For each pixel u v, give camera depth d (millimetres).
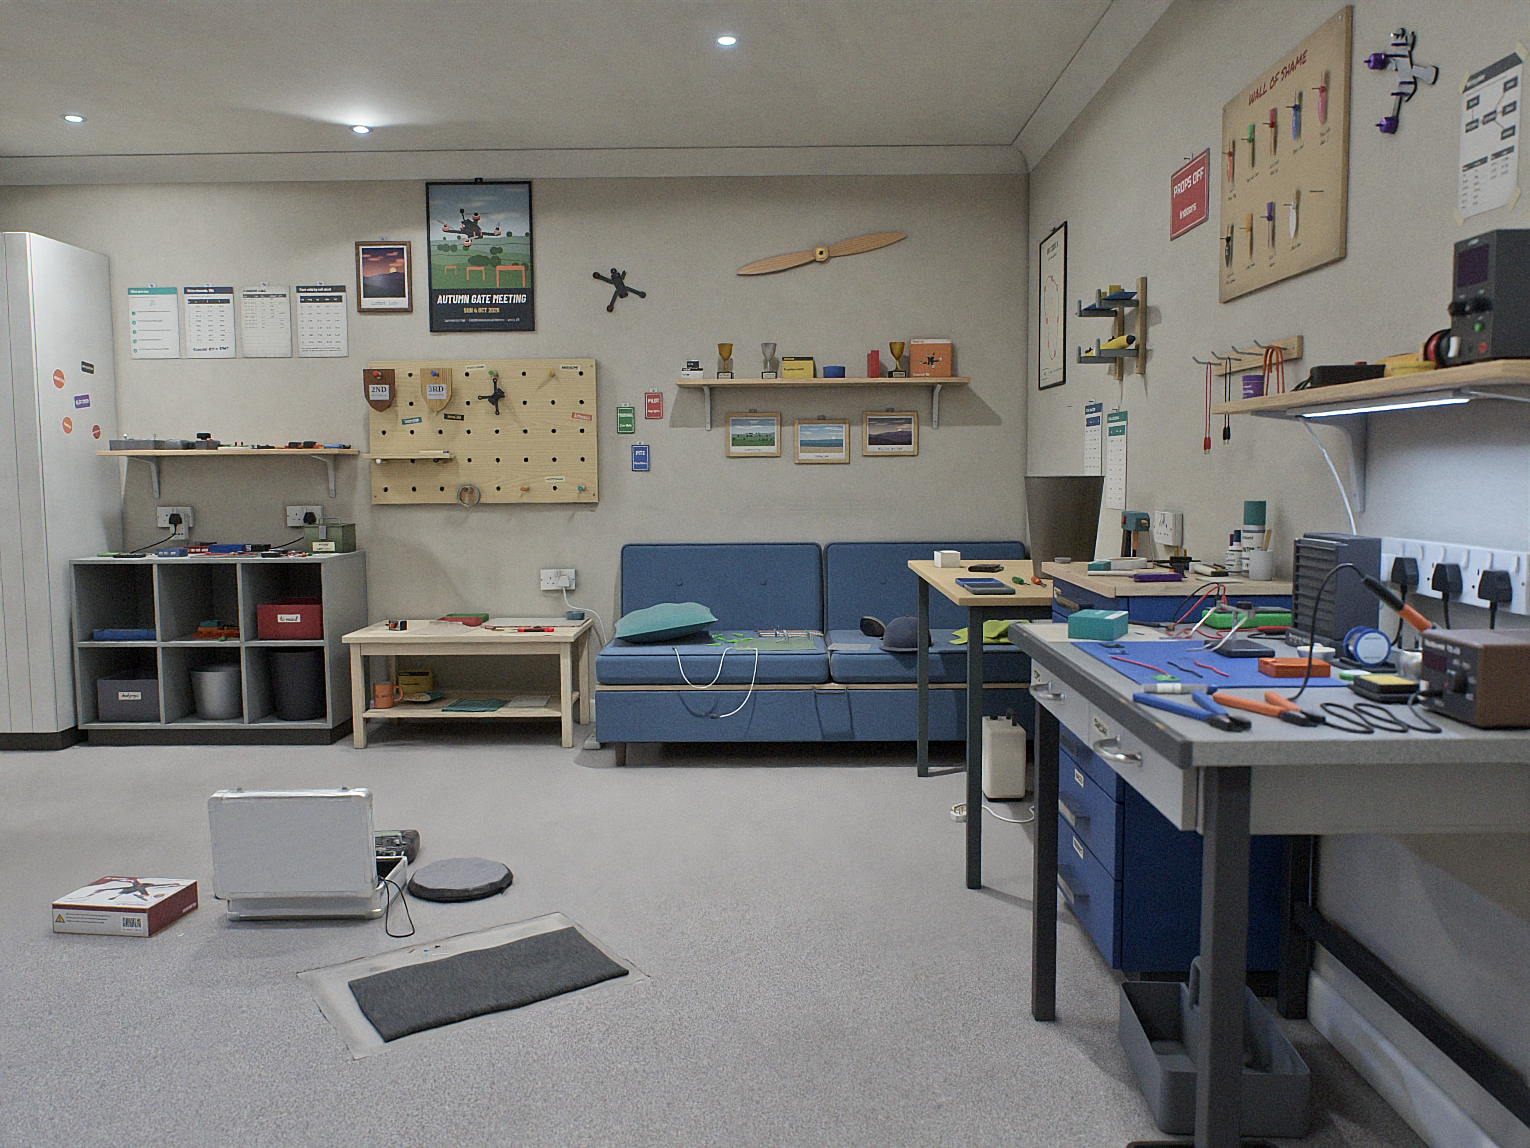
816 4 3348
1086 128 3990
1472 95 1757
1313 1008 2283
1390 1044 2007
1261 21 2530
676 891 3044
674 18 3445
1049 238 4527
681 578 4920
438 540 5061
